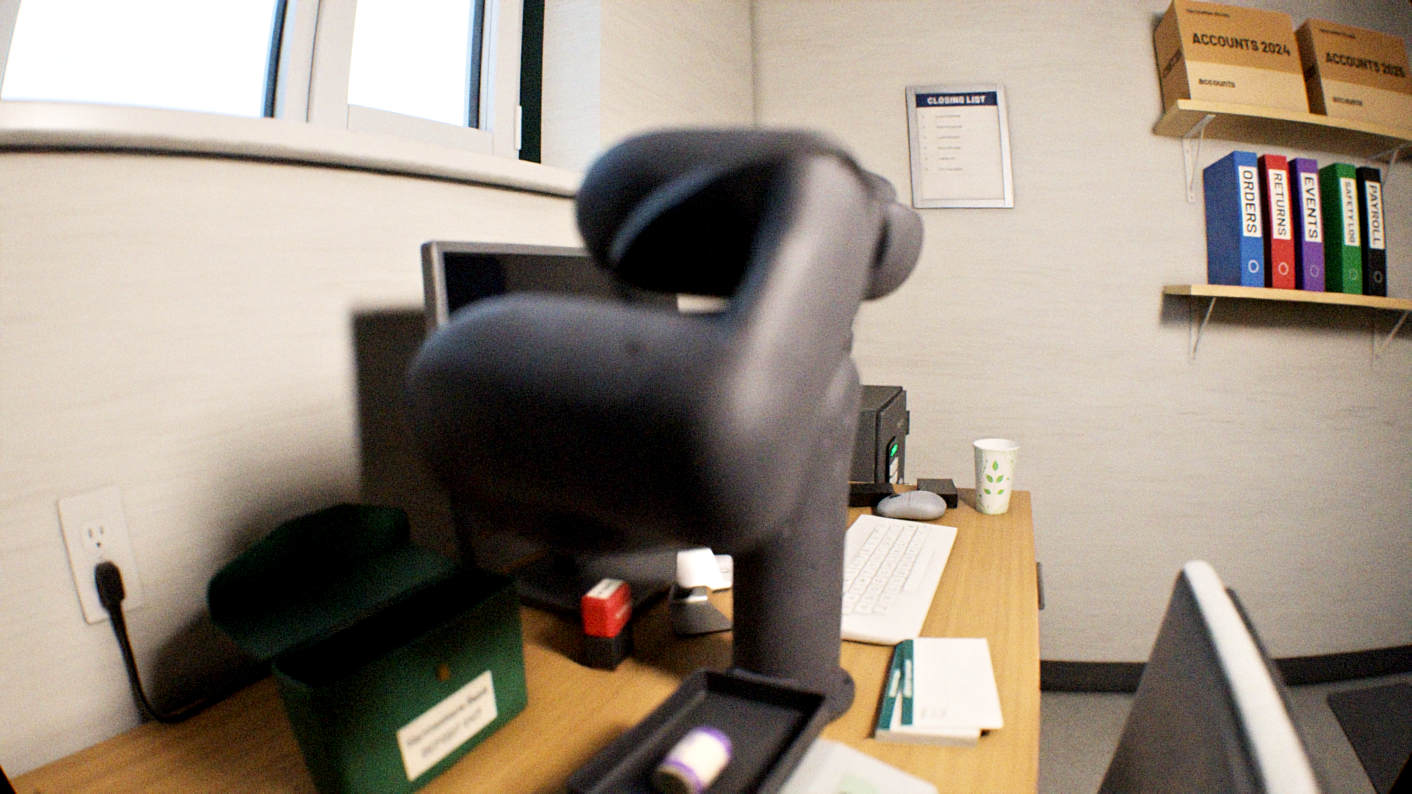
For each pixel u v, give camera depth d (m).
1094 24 1.456
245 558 0.432
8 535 0.340
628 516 0.245
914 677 0.581
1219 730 0.254
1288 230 1.102
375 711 0.398
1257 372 1.390
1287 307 1.332
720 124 1.647
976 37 1.596
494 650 0.524
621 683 0.620
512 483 0.268
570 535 0.330
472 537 0.636
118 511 0.448
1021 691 0.553
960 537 0.975
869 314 1.813
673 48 1.406
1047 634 1.693
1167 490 1.526
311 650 0.416
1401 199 1.111
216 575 0.406
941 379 1.755
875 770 0.419
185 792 0.360
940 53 1.642
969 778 0.442
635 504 0.238
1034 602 0.734
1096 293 1.563
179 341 0.518
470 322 0.277
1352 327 1.242
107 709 0.406
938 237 1.715
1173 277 1.469
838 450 0.526
